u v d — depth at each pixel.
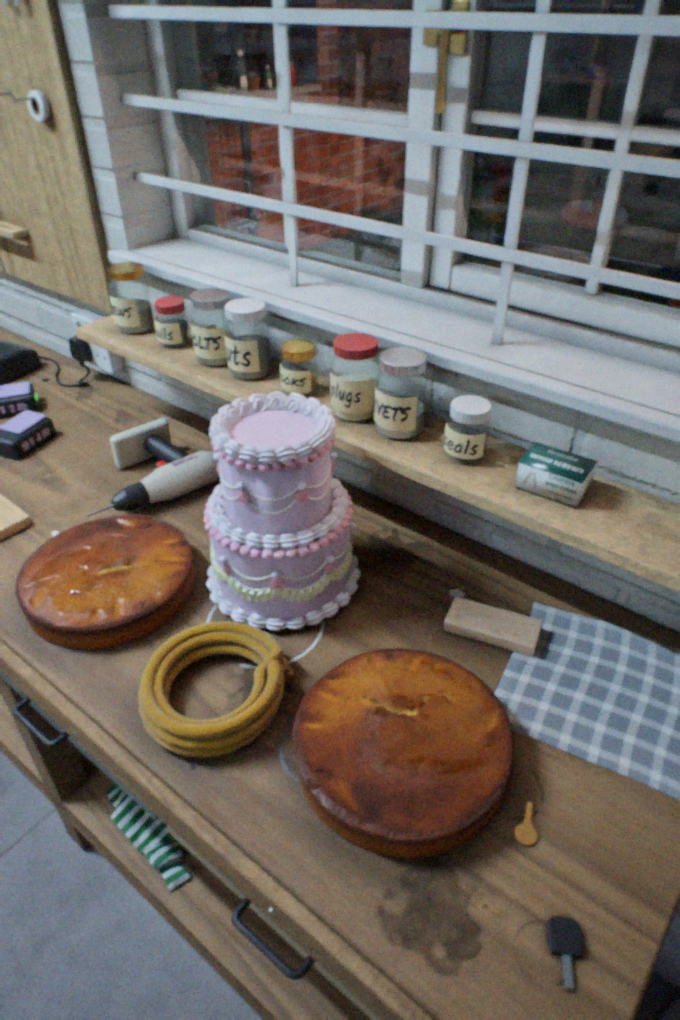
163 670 0.894
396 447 1.014
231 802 0.793
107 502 1.253
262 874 0.728
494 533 1.135
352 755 0.786
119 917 1.533
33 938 1.500
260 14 0.999
